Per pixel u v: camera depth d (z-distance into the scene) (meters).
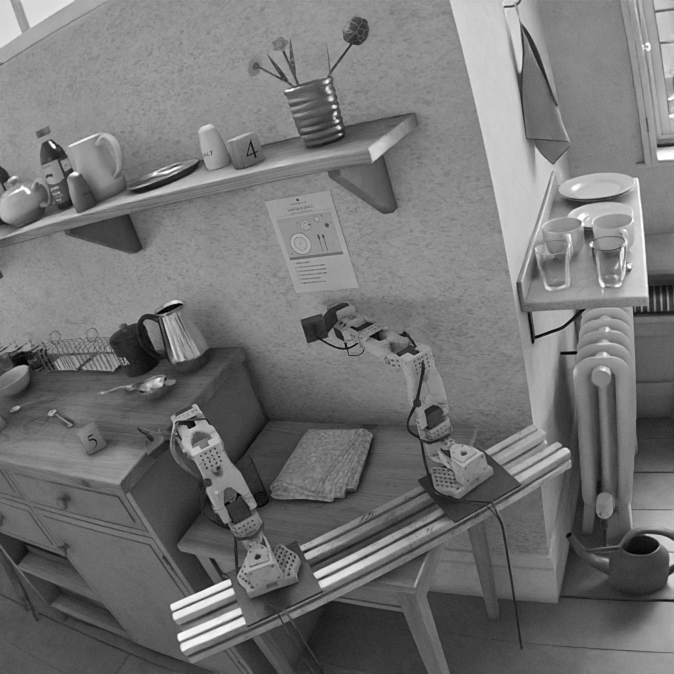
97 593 1.564
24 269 1.686
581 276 1.191
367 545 1.058
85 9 1.255
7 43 1.393
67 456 1.224
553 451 1.078
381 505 1.146
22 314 1.814
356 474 1.218
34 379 1.661
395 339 1.080
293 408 1.533
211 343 1.523
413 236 1.150
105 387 1.469
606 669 1.304
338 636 1.649
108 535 1.278
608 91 1.930
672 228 2.090
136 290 1.531
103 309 1.626
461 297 1.180
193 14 1.062
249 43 1.057
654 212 2.089
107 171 1.174
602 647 1.362
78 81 1.247
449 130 1.012
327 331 1.157
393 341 1.080
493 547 1.532
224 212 1.290
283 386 1.504
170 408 1.282
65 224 1.163
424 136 1.035
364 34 0.919
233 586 0.997
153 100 1.203
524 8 1.579
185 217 1.339
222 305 1.438
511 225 1.147
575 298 1.124
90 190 1.148
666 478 1.776
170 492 1.224
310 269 1.281
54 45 1.216
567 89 1.987
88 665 1.735
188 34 1.090
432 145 1.039
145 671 1.677
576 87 1.970
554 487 1.540
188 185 1.001
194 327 1.389
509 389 1.250
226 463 0.953
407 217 1.134
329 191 1.164
